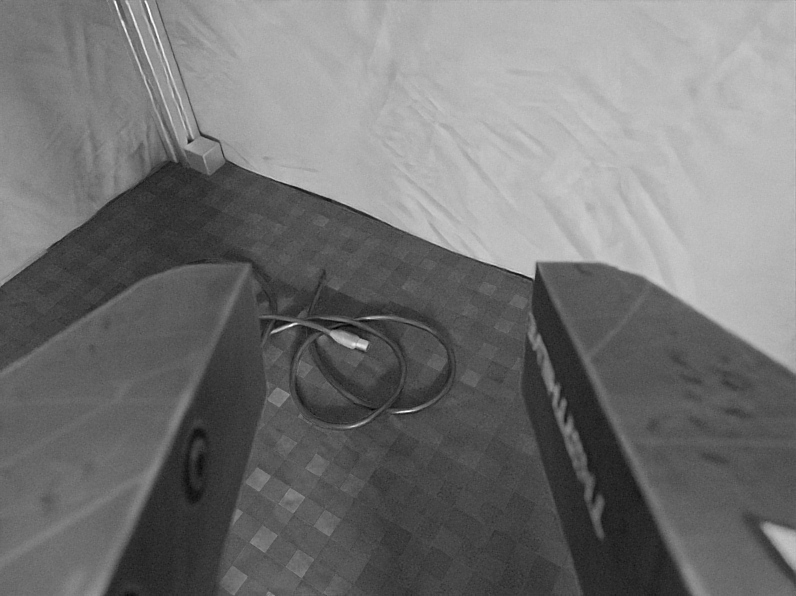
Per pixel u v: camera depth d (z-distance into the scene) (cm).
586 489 7.0
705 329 7.8
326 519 56.4
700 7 45.6
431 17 57.5
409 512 56.5
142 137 87.9
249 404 9.3
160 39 78.9
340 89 70.7
